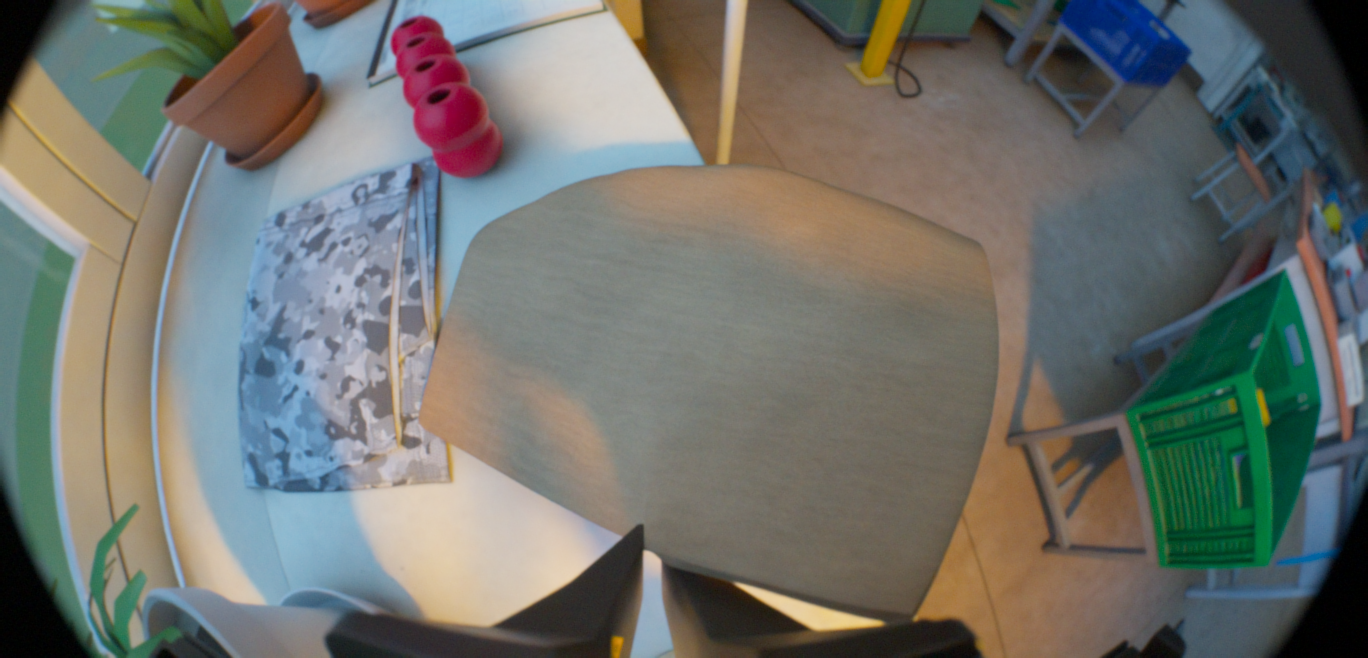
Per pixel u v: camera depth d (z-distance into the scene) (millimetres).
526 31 314
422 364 197
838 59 1443
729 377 136
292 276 213
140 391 169
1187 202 1263
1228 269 1110
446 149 208
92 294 128
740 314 153
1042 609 695
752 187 190
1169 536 379
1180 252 1135
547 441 157
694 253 173
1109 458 849
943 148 1267
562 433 156
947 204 1174
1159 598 602
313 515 166
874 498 78
